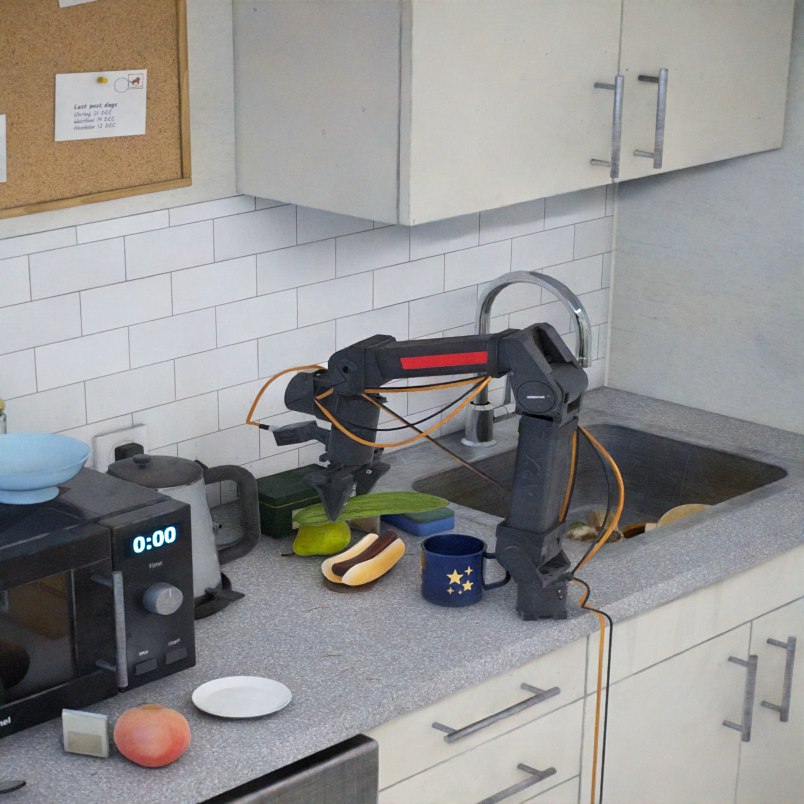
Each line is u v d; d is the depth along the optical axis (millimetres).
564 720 2803
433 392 3320
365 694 2460
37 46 2579
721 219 3387
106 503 2408
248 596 2739
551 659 2738
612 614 2733
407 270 3191
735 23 3063
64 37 2603
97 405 2836
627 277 3552
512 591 2760
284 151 2813
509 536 2632
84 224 2728
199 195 2860
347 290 3111
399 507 2749
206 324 2932
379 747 2538
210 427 2998
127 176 2741
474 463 3258
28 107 2597
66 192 2678
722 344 3462
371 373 2641
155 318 2862
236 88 2838
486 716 2675
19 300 2690
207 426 2993
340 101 2715
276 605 2711
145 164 2756
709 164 3371
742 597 3031
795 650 3188
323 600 2727
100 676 2395
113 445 2866
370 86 2671
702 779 3109
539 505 2603
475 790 2707
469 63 2689
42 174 2643
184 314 2897
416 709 2567
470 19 2666
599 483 3471
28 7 2553
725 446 3324
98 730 2289
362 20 2646
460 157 2732
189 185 2815
